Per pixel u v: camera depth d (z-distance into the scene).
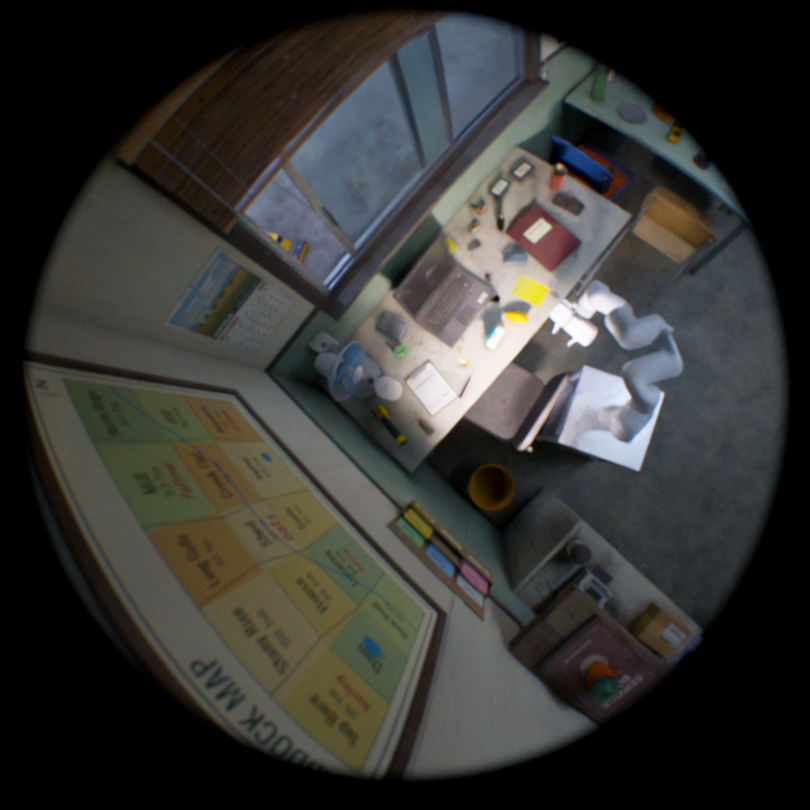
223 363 1.125
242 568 0.483
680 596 1.834
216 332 1.040
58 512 0.315
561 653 0.797
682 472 1.926
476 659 0.721
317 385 1.822
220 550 0.481
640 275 2.107
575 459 2.092
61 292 0.594
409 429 1.609
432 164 1.332
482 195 1.651
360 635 0.537
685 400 1.966
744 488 1.810
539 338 2.223
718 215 1.999
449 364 1.598
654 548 1.916
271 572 0.520
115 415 0.531
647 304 2.078
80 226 0.545
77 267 0.594
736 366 1.901
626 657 0.755
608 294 1.140
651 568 1.905
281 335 1.308
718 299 1.966
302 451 1.015
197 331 0.977
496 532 1.985
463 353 1.588
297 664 0.408
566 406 1.879
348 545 0.749
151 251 0.713
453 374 1.588
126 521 0.396
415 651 0.593
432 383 1.602
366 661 0.494
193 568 0.420
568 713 0.740
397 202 1.344
